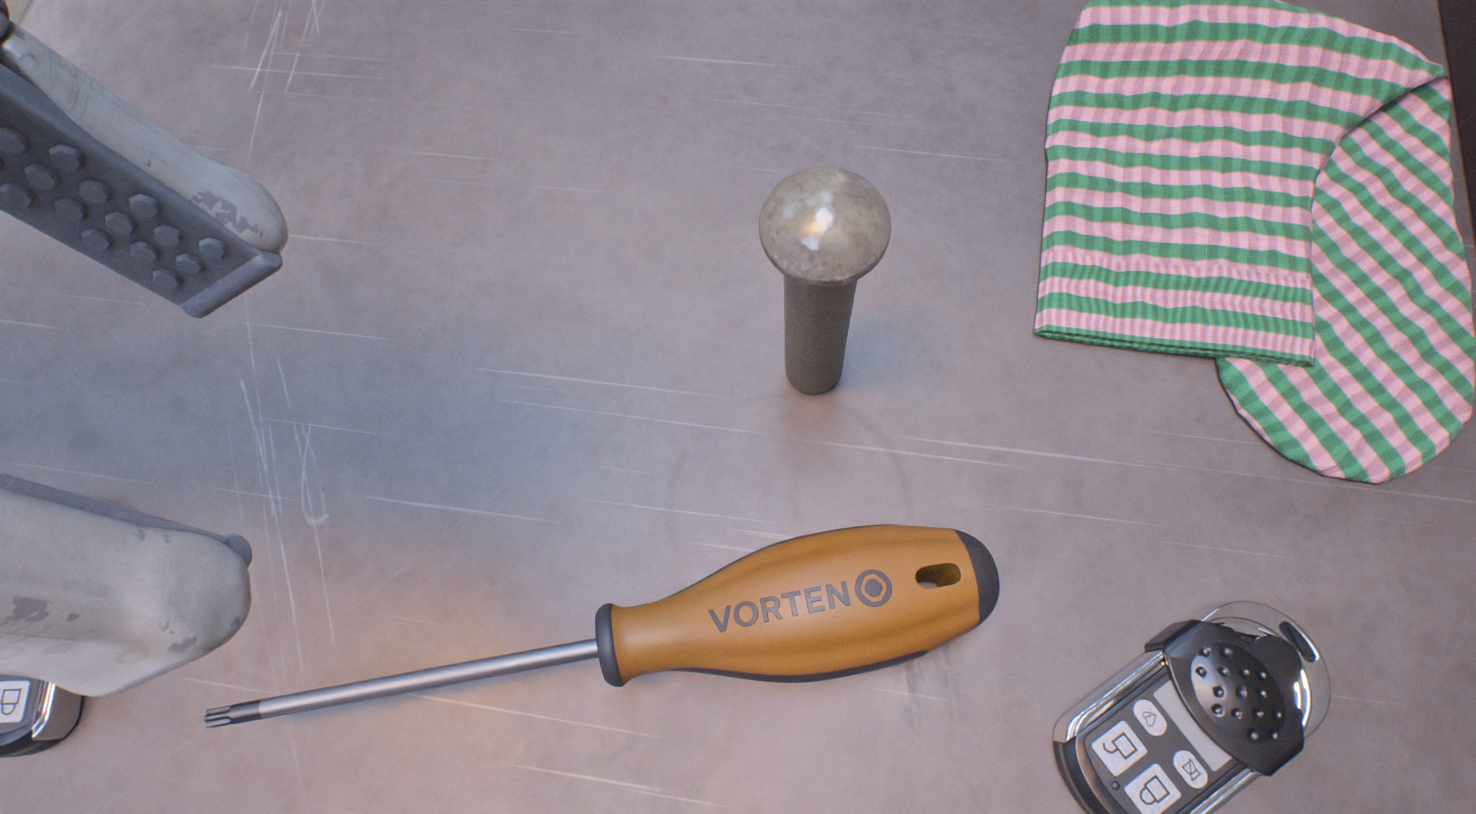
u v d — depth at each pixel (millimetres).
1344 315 232
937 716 208
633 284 251
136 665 76
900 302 245
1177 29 246
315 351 250
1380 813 196
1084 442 228
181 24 294
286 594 227
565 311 250
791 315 194
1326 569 214
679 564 224
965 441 230
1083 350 237
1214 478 223
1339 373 226
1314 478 222
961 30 275
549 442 237
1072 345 238
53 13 300
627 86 275
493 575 226
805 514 226
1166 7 246
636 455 234
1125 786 191
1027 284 244
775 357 241
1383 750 200
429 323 251
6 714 210
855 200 160
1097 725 196
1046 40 272
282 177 271
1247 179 242
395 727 214
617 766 209
